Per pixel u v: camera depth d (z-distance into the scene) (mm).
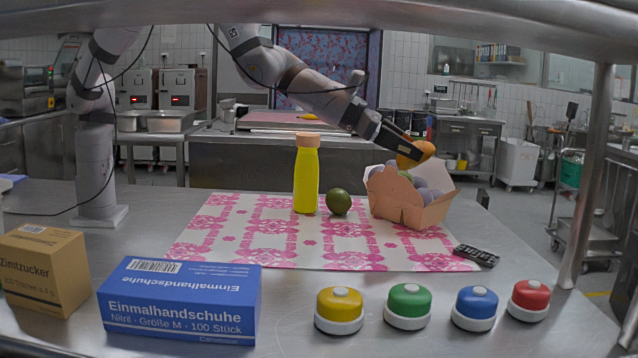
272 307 607
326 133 2327
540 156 4934
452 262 778
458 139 5397
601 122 580
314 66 4761
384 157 2212
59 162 3446
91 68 738
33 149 2991
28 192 1044
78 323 501
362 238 886
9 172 2640
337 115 693
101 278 636
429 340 533
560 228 2928
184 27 4990
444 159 5124
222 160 2207
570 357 466
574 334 519
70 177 3707
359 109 692
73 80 763
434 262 777
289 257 777
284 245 831
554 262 2788
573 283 655
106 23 506
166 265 579
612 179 2854
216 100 5274
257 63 680
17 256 481
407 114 2192
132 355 458
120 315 492
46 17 390
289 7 420
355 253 809
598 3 342
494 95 5246
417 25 495
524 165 4616
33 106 3010
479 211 1109
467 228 975
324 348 514
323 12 446
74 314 520
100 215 861
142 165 5196
